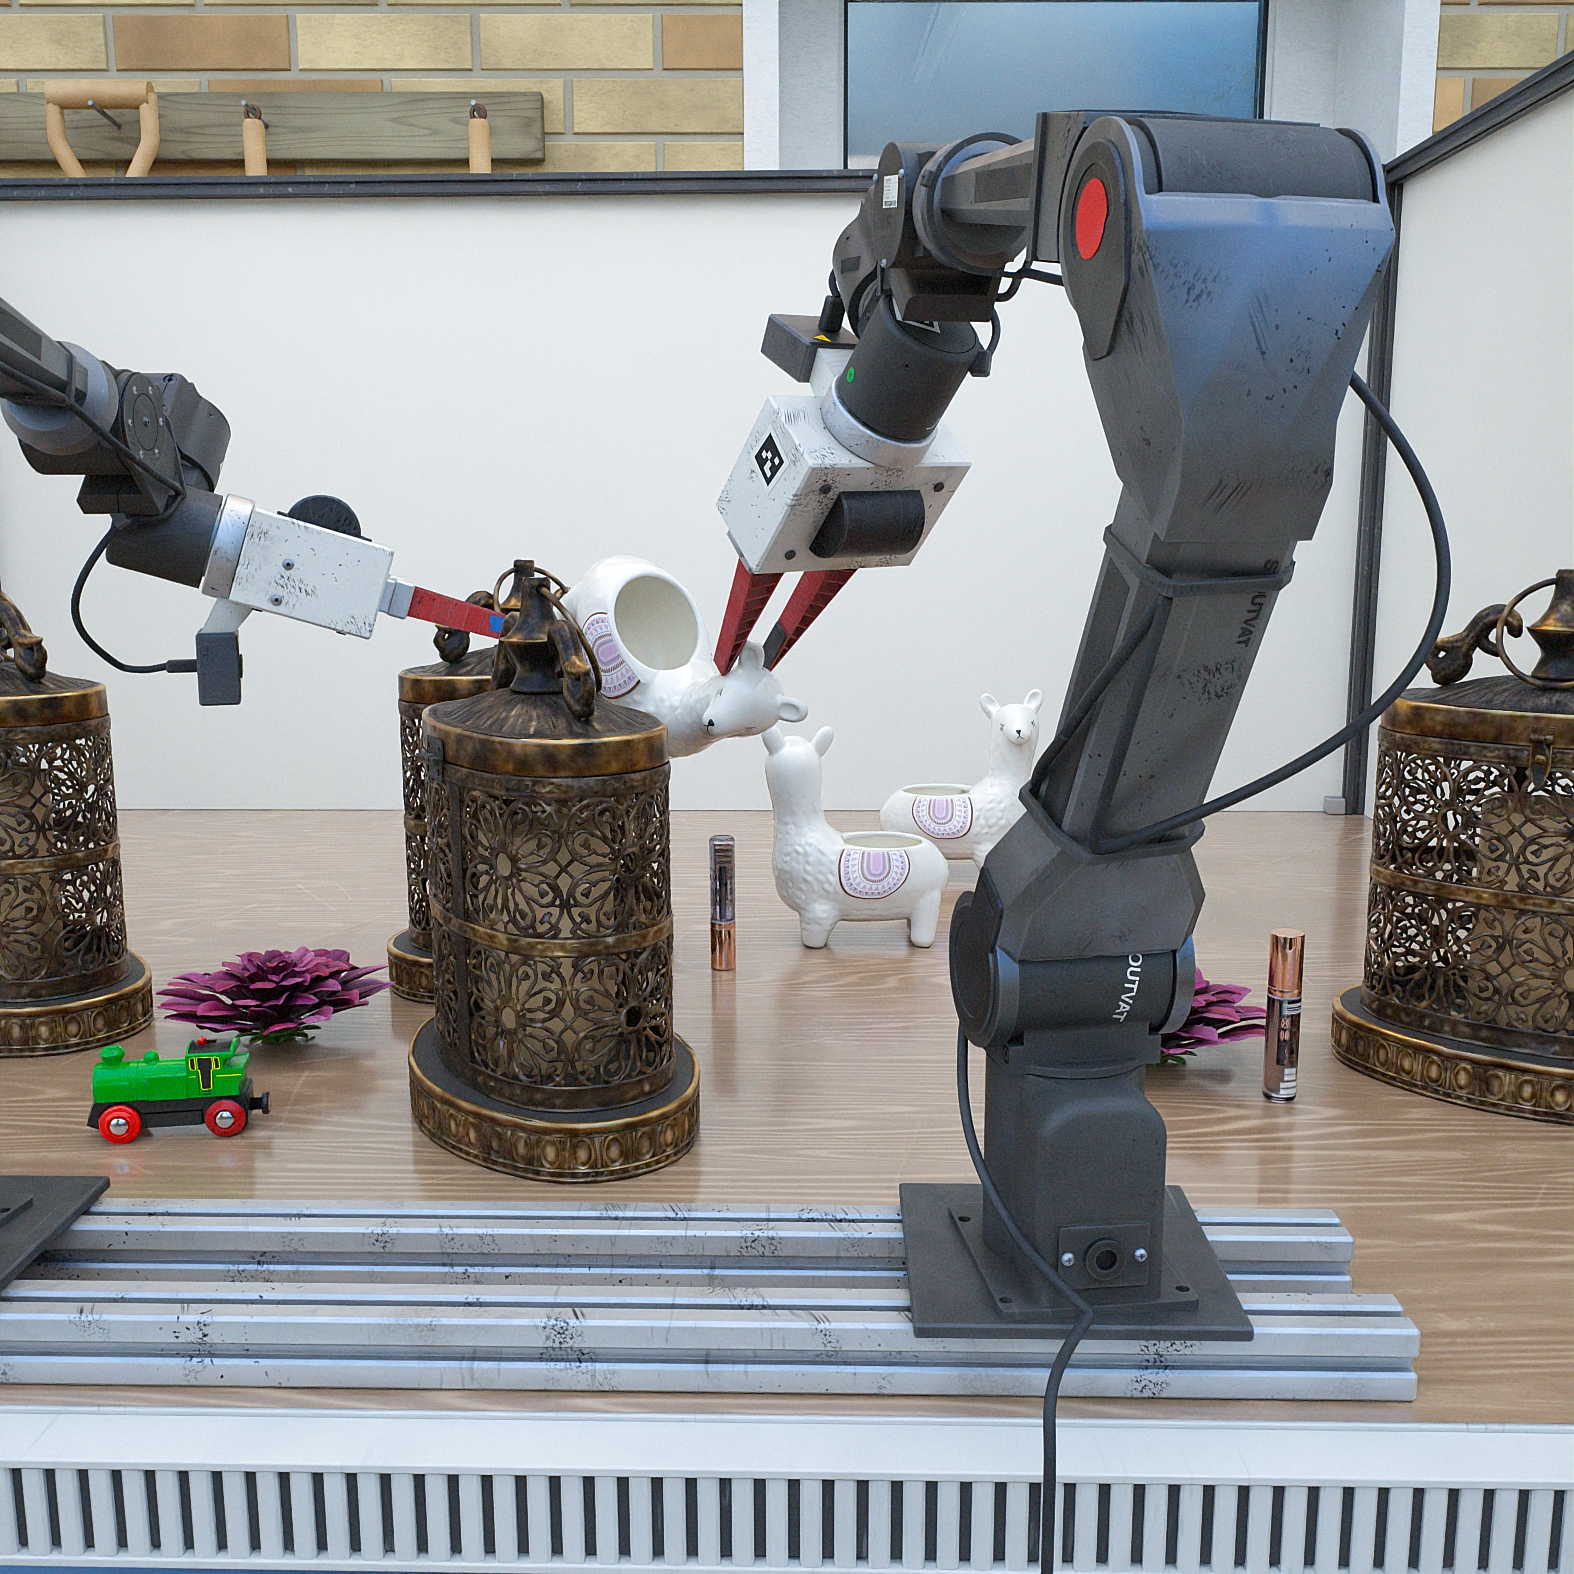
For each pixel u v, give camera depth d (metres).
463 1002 0.847
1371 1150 0.845
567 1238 0.689
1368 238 0.466
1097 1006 0.612
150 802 1.807
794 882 1.222
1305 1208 0.776
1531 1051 0.894
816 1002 1.100
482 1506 0.583
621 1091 0.821
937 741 1.768
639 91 1.967
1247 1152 0.843
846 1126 0.881
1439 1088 0.913
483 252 1.689
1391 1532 0.571
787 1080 0.951
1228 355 0.464
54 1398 0.615
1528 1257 0.725
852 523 0.823
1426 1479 0.566
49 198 1.685
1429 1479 0.566
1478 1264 0.718
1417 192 1.592
